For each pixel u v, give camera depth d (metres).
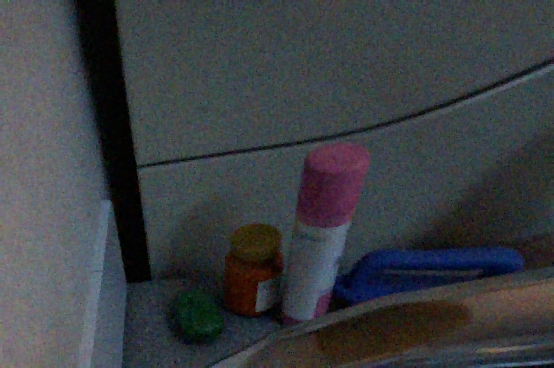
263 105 0.494
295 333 0.116
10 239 0.265
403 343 0.101
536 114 0.510
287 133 0.515
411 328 0.101
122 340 0.603
